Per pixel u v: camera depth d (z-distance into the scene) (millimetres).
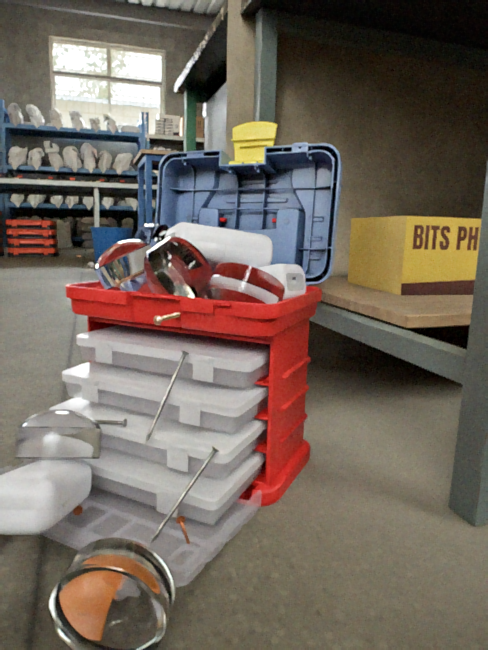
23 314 1606
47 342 1224
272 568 419
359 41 1083
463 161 1299
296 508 512
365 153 1204
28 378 929
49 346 1183
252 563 425
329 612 370
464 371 495
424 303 754
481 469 471
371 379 975
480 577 411
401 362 1110
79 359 1073
